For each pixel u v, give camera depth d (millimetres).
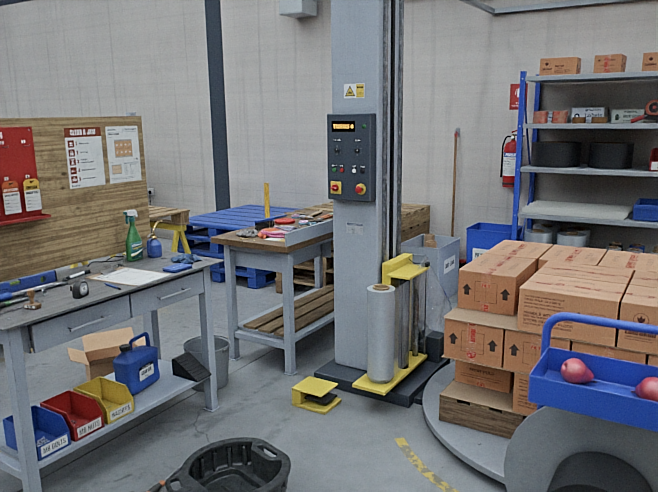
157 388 3081
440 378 3486
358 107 3288
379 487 2611
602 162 4539
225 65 6817
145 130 7704
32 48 8601
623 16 4664
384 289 3146
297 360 3963
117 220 3222
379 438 3003
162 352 4125
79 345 4270
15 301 2457
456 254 5293
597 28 4774
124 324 4687
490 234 5110
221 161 7122
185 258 3113
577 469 1714
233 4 6596
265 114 6654
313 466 2773
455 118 5525
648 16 4577
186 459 2565
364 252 3447
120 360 2972
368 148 3226
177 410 3314
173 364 3216
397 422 3156
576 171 4540
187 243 5606
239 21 6597
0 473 2749
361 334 3568
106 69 7870
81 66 8119
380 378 3223
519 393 2760
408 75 5685
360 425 3130
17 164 2715
